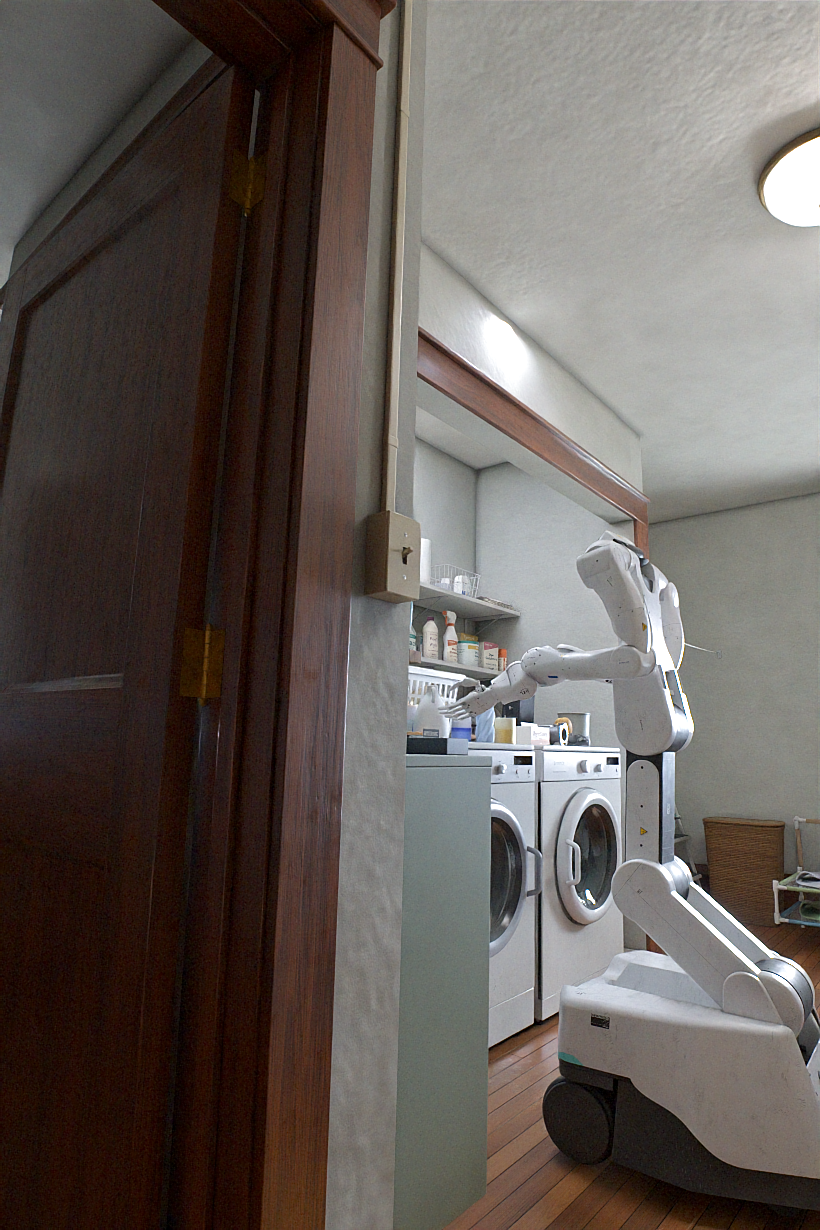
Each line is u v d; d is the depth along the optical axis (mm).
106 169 1717
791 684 4169
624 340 2741
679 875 1760
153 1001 796
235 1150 721
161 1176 778
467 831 1088
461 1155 996
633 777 1809
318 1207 744
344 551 886
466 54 1601
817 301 2446
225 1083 749
